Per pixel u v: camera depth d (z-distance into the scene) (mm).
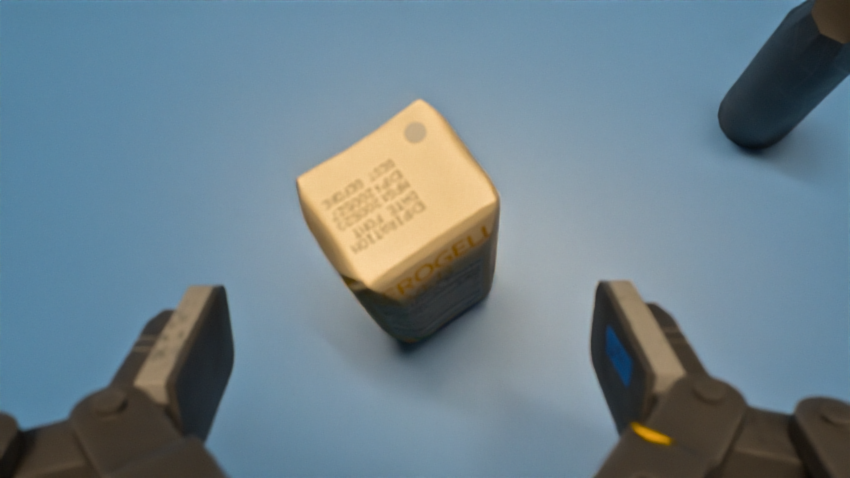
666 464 97
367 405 263
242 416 264
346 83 294
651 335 136
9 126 300
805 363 256
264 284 276
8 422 111
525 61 292
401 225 173
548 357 263
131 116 297
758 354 258
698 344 260
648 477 95
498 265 272
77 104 300
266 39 302
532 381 261
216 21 305
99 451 105
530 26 295
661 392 127
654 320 141
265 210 283
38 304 280
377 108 291
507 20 297
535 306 267
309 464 259
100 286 280
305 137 290
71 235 286
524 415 258
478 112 288
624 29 292
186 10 308
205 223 284
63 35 308
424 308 206
